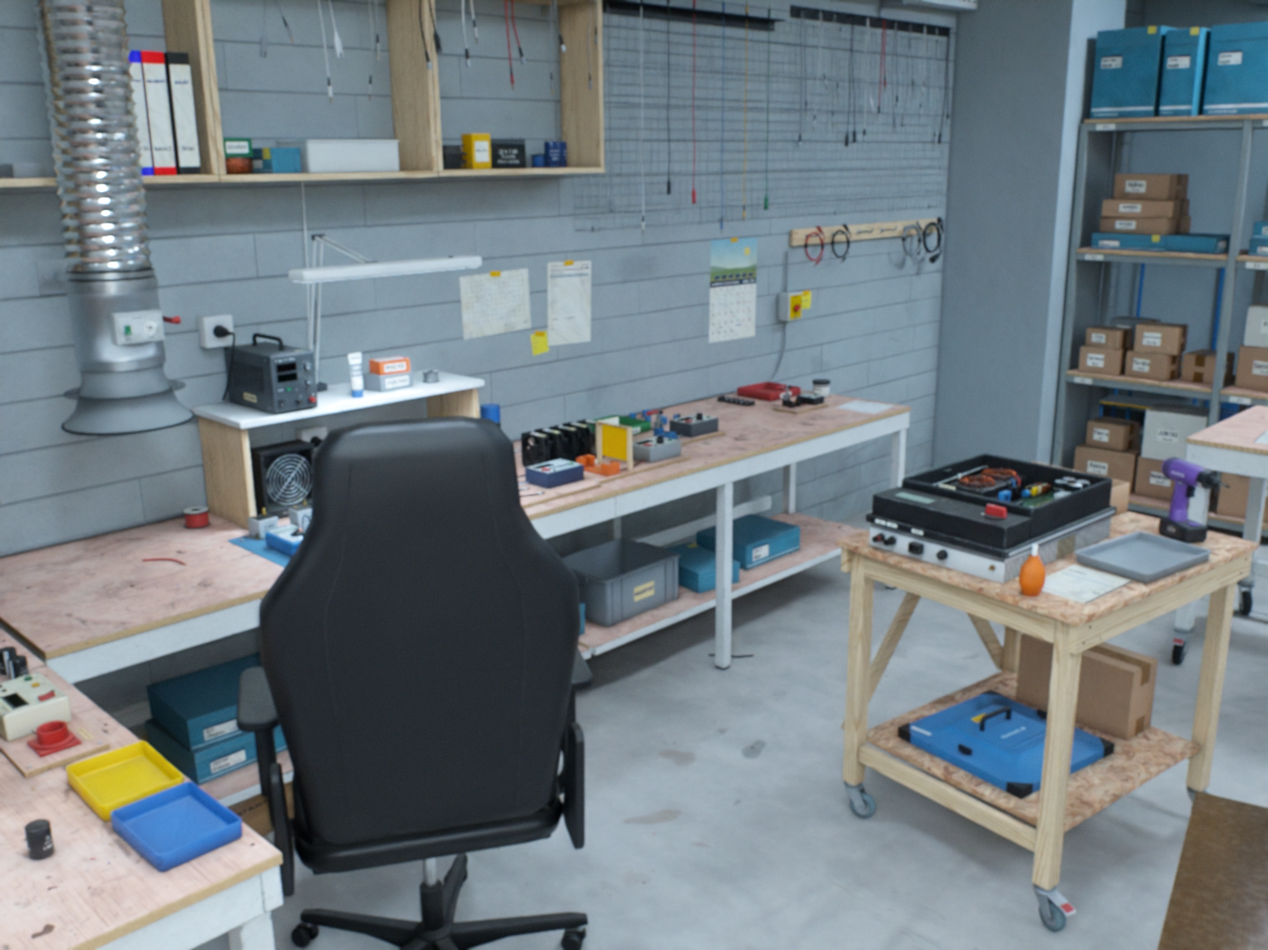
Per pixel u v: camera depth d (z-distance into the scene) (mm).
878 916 2768
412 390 3493
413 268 3105
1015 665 3517
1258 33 5013
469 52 3748
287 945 2689
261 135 3300
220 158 3023
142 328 2699
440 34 3659
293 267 3443
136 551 3028
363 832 2122
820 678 4043
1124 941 2666
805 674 4076
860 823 3158
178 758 3015
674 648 4306
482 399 4040
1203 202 7187
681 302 4677
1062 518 2817
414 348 3800
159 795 1802
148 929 1567
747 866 2972
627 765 3477
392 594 1945
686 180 4571
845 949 2654
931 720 3162
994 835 3093
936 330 6125
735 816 3200
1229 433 3996
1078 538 2885
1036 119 5553
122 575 2851
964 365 6079
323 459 1854
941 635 4393
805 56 4911
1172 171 7280
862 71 5264
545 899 2848
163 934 1585
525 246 4055
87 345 2707
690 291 4704
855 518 5830
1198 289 7308
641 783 3375
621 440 3715
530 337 4144
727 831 3128
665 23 4329
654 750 3563
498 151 3736
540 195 4062
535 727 2111
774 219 5002
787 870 2953
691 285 4701
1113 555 2840
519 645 2037
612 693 3948
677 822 3174
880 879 2911
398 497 1895
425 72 3428
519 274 4055
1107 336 5704
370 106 3529
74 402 3063
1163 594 2690
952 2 5484
